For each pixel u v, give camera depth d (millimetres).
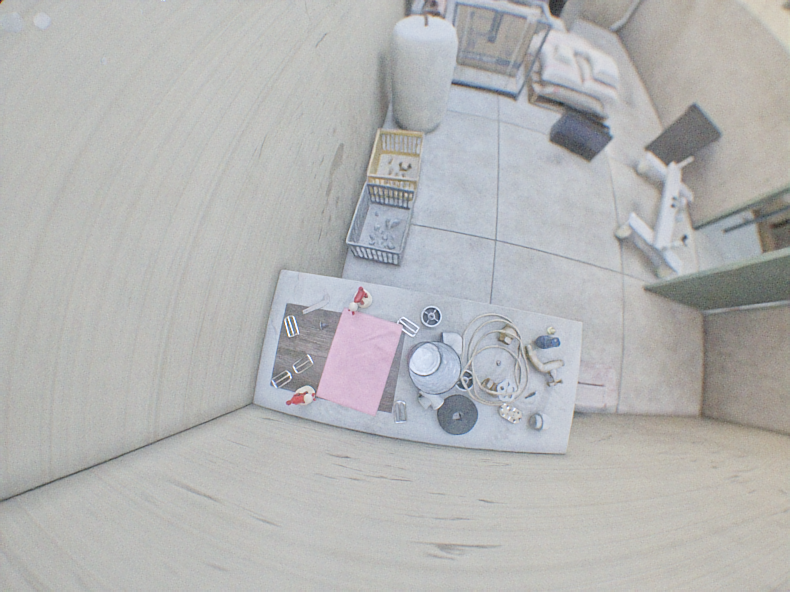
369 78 928
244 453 347
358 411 568
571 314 1231
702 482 330
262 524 214
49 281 132
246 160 395
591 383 954
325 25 464
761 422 706
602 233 1315
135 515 152
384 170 1364
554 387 575
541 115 1474
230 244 415
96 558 93
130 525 139
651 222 1340
